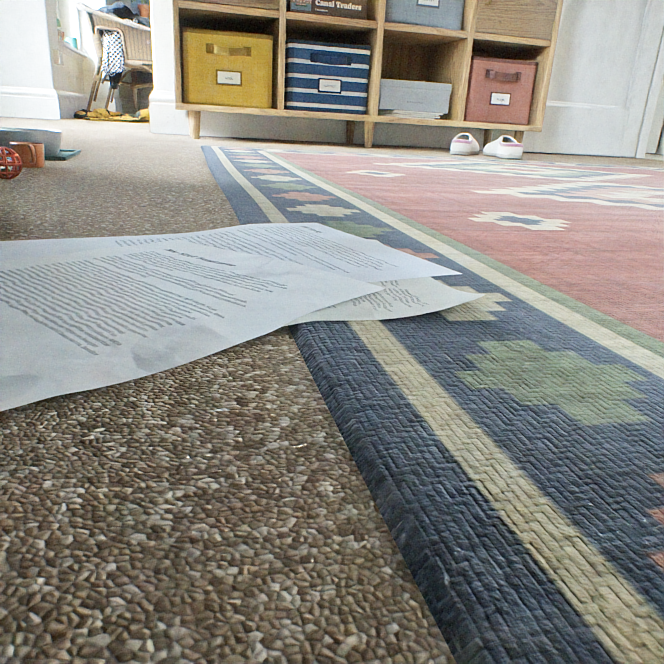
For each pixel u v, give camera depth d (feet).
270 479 0.572
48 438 0.618
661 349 0.943
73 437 0.623
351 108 7.472
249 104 7.102
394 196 2.668
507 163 5.782
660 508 0.535
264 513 0.523
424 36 7.559
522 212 2.410
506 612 0.406
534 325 1.020
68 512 0.508
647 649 0.386
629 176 5.006
